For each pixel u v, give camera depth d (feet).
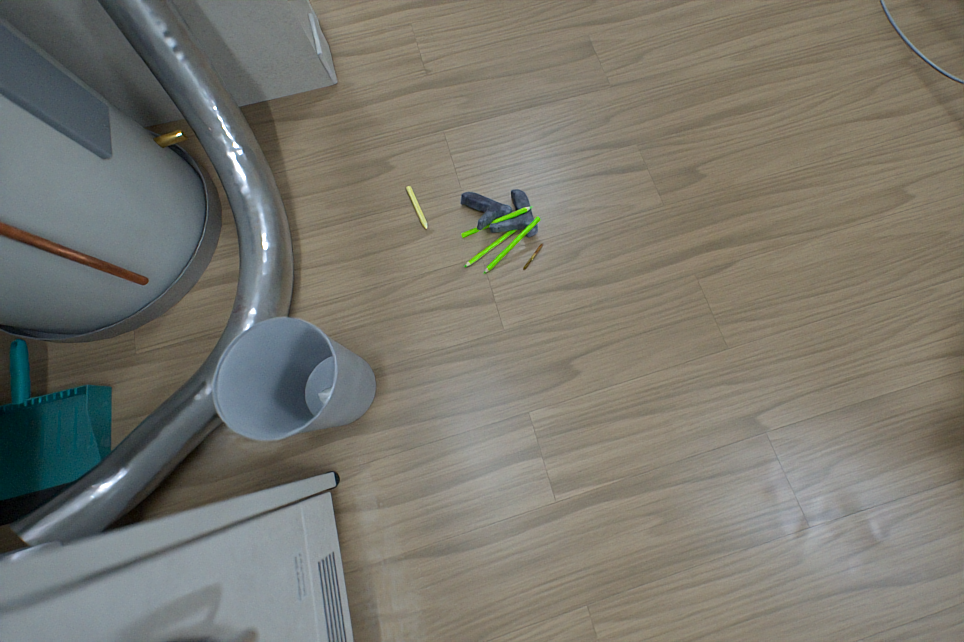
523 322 2.922
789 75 3.482
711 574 2.492
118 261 2.536
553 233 3.106
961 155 3.258
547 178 3.234
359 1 3.732
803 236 3.087
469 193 3.096
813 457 2.668
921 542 2.538
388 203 3.184
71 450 2.700
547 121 3.378
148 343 2.898
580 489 2.624
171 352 2.880
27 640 0.981
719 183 3.213
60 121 2.094
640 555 2.521
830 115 3.372
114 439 2.728
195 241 2.965
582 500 2.606
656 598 2.460
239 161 2.772
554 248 3.073
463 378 2.819
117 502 2.346
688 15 3.666
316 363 2.808
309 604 2.043
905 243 3.065
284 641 1.809
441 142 3.330
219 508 1.618
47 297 2.409
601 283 2.997
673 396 2.777
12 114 1.935
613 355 2.854
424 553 2.531
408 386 2.806
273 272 2.739
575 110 3.406
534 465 2.665
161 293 2.891
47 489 2.631
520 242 3.088
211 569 1.539
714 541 2.539
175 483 2.652
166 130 3.370
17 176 1.986
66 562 1.088
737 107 3.402
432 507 2.601
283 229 2.895
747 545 2.533
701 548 2.529
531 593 2.470
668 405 2.761
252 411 2.205
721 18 3.653
